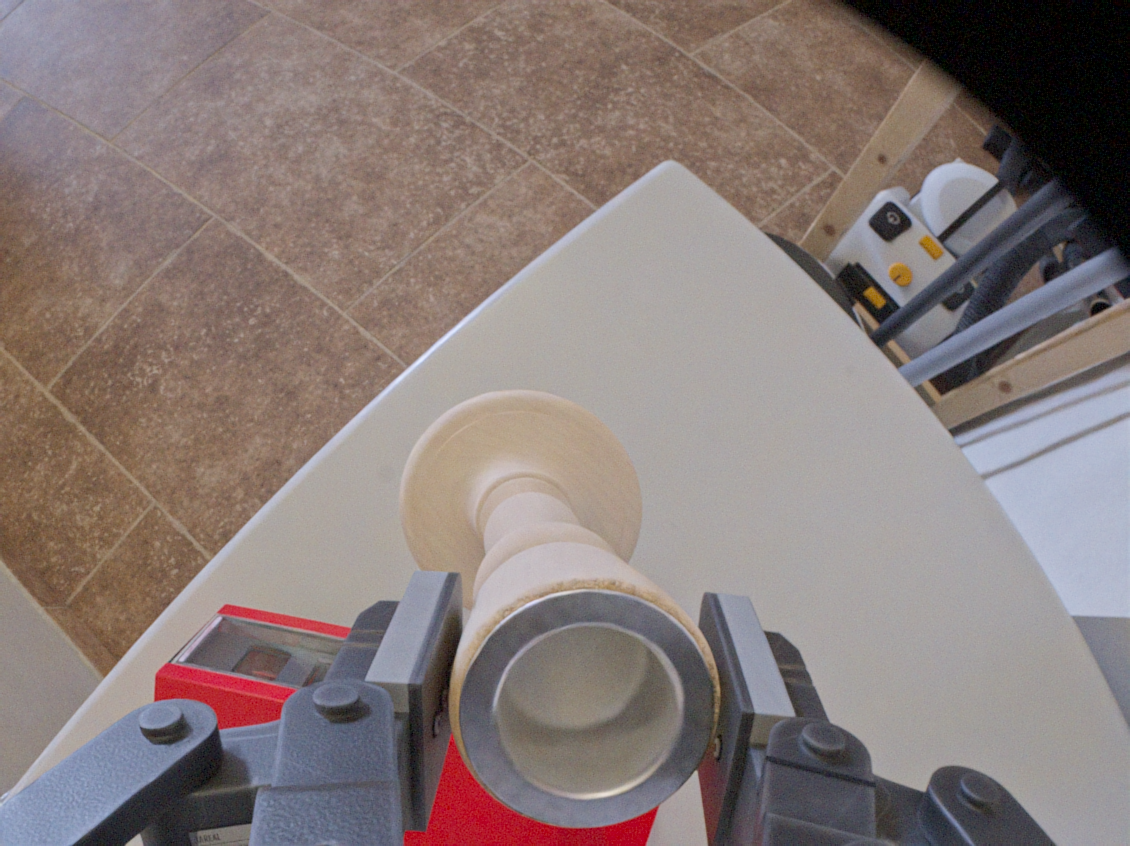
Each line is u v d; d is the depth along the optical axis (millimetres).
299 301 1100
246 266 1101
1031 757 294
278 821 68
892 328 676
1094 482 365
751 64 843
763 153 893
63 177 1110
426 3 922
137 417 1185
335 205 1053
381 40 958
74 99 1068
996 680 292
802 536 301
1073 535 355
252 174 1061
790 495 298
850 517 294
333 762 83
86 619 1268
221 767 93
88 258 1139
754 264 277
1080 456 409
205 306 1126
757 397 292
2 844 76
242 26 985
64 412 1206
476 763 109
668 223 280
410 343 1087
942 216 664
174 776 86
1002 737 296
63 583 1264
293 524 342
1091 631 298
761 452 297
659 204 279
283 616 321
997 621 287
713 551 311
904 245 705
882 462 285
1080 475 391
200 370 1151
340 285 1084
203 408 1163
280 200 1065
